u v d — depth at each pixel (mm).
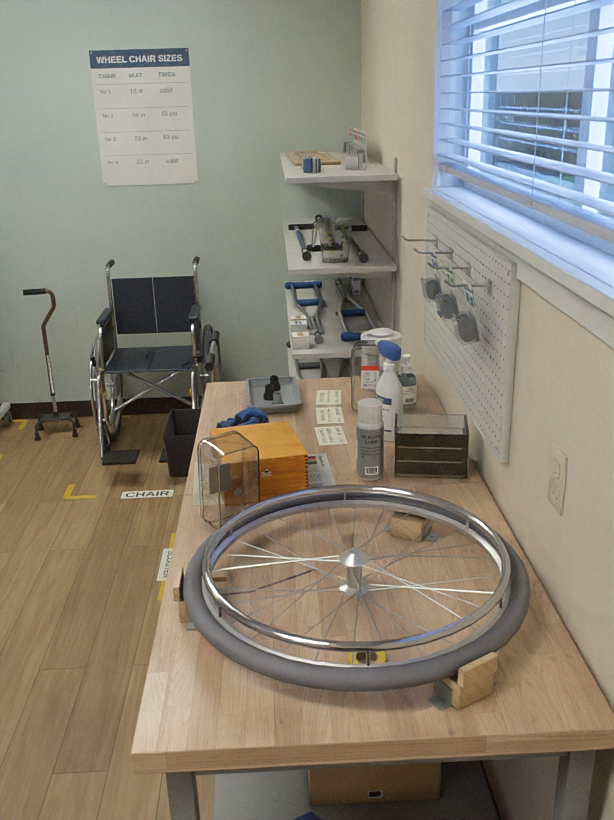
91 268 4519
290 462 1863
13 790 2215
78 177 4346
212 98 4234
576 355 1346
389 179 3057
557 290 1389
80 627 2893
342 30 4146
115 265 4519
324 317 3810
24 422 4758
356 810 1877
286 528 1762
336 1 4097
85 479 4022
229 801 1911
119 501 3792
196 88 4214
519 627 1314
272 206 4441
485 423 1875
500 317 1714
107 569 3245
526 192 1687
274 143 4326
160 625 1450
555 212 1450
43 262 4497
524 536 1678
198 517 1819
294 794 1925
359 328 3616
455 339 2153
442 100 2400
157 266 4531
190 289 4310
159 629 1439
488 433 1851
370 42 3796
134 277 4547
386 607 1482
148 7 4072
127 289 4296
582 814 1287
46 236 4448
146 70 4170
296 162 3520
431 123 2459
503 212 1941
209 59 4168
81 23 4085
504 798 1923
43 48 4118
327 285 4444
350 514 1813
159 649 1387
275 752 1179
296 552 1669
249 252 4525
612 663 1248
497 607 1353
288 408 2393
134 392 4787
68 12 4065
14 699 2553
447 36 2339
